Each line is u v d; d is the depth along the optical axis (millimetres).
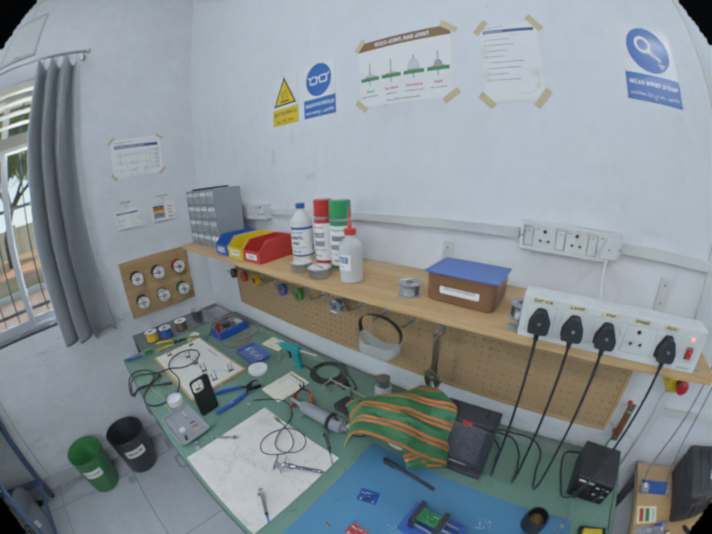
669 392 464
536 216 628
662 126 373
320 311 1182
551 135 549
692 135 323
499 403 819
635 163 445
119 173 1226
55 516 681
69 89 837
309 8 803
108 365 1307
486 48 561
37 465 821
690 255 401
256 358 1219
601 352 382
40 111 745
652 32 282
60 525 645
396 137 788
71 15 637
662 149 391
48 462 901
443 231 790
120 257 1319
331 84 856
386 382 934
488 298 558
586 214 551
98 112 1038
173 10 1133
